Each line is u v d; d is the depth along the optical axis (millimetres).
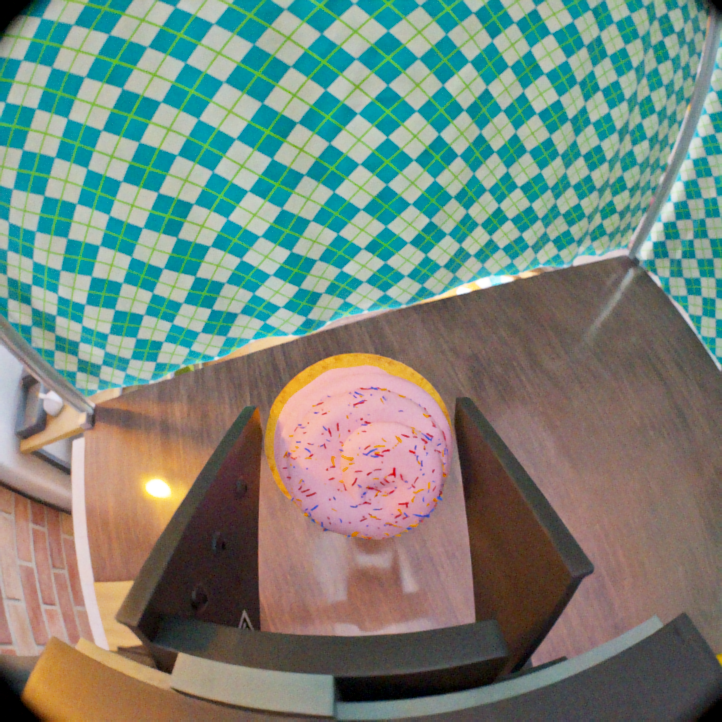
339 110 244
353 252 386
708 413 365
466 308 483
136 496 328
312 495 88
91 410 383
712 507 279
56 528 597
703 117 264
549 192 393
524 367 426
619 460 344
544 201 404
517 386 410
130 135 185
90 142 168
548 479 341
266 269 356
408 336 455
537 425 379
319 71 208
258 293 386
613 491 323
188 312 359
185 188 253
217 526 63
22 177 146
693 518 279
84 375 371
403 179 318
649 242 528
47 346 302
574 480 337
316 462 88
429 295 486
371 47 198
